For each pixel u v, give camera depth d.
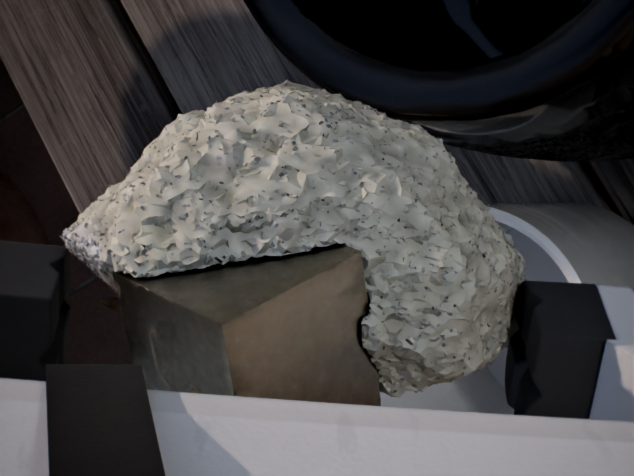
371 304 0.176
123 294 0.177
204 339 0.166
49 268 0.184
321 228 0.174
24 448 0.134
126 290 0.176
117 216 0.177
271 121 0.179
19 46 0.568
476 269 0.179
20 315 0.178
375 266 0.176
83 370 0.146
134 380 0.144
